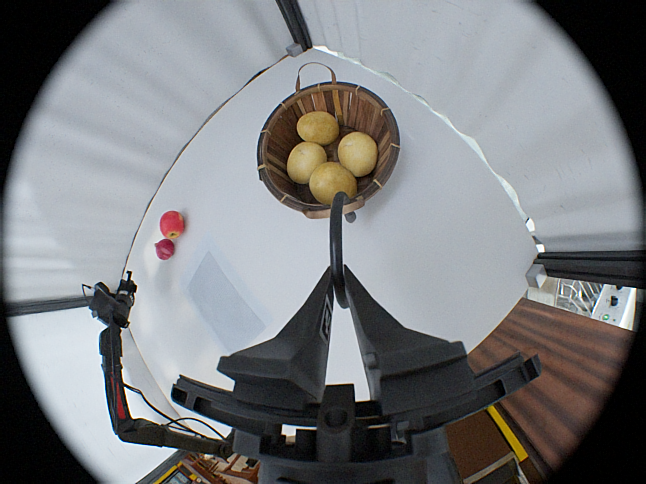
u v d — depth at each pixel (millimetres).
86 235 289
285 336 67
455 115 247
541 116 82
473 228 267
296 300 339
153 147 357
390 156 211
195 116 390
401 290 297
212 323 389
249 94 393
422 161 291
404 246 298
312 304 84
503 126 168
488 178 257
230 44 250
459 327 266
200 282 399
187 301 413
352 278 99
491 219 256
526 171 178
